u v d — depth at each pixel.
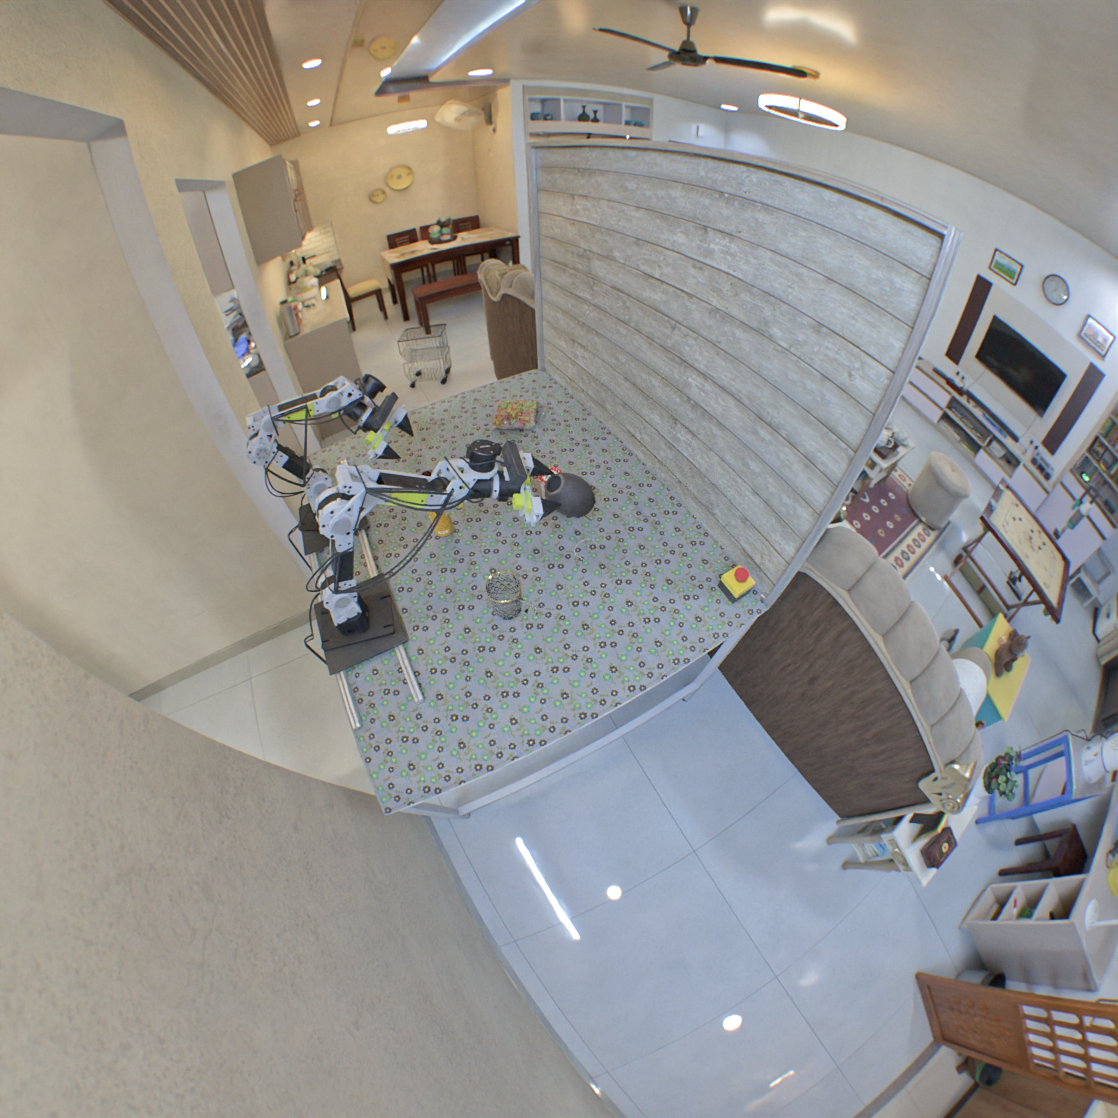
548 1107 0.408
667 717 1.710
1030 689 1.433
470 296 4.508
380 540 1.227
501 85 2.379
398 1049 0.323
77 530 0.903
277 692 1.770
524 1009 0.868
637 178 0.744
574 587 1.118
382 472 0.816
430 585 1.131
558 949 1.129
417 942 0.698
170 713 1.629
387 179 3.605
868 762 0.958
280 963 0.300
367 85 1.570
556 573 1.145
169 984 0.129
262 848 0.458
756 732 1.632
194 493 1.190
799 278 0.571
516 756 0.867
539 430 1.498
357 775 1.561
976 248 1.761
